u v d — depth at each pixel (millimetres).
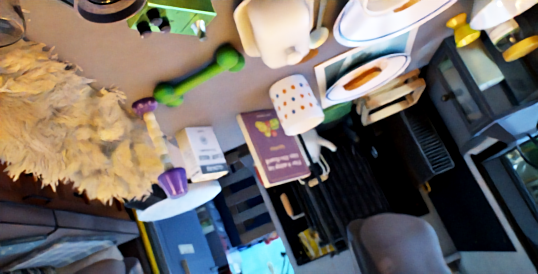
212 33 654
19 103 517
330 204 1552
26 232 1841
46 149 620
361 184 1901
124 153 792
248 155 1887
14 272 2293
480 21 895
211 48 692
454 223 2118
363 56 952
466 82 1041
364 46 904
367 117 1620
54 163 662
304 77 928
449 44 1052
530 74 1019
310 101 891
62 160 635
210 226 3629
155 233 3023
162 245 3032
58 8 491
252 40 702
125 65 644
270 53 644
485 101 1012
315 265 2379
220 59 685
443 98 1129
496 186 1541
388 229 75
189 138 940
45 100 577
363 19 783
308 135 1770
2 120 514
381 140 2461
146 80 706
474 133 1103
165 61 675
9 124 536
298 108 881
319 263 2379
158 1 494
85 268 85
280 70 867
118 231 2576
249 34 680
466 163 1684
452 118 1628
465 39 980
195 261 3290
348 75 1006
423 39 1013
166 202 1758
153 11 488
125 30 570
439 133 1797
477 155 1568
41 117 575
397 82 1530
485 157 1513
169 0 506
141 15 495
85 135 681
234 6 613
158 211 1822
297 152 1028
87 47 573
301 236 2360
